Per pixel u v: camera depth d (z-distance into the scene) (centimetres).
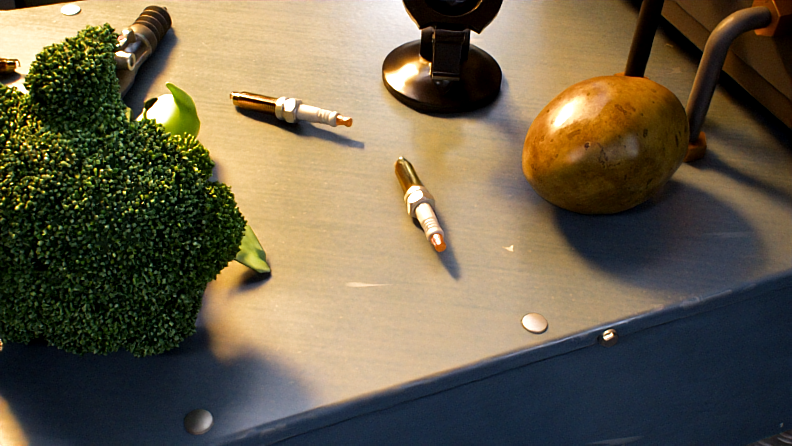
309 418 41.9
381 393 42.9
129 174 37.2
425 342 45.1
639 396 53.3
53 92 37.1
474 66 59.6
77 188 36.7
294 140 55.8
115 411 41.4
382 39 64.2
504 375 46.4
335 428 43.8
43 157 37.0
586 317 46.8
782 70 53.3
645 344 49.7
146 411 41.5
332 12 66.4
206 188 39.5
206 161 41.2
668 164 49.4
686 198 53.7
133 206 36.8
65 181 36.7
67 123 37.7
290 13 66.0
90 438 40.4
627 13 68.3
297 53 62.5
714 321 50.9
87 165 36.8
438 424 47.0
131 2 65.9
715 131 58.5
